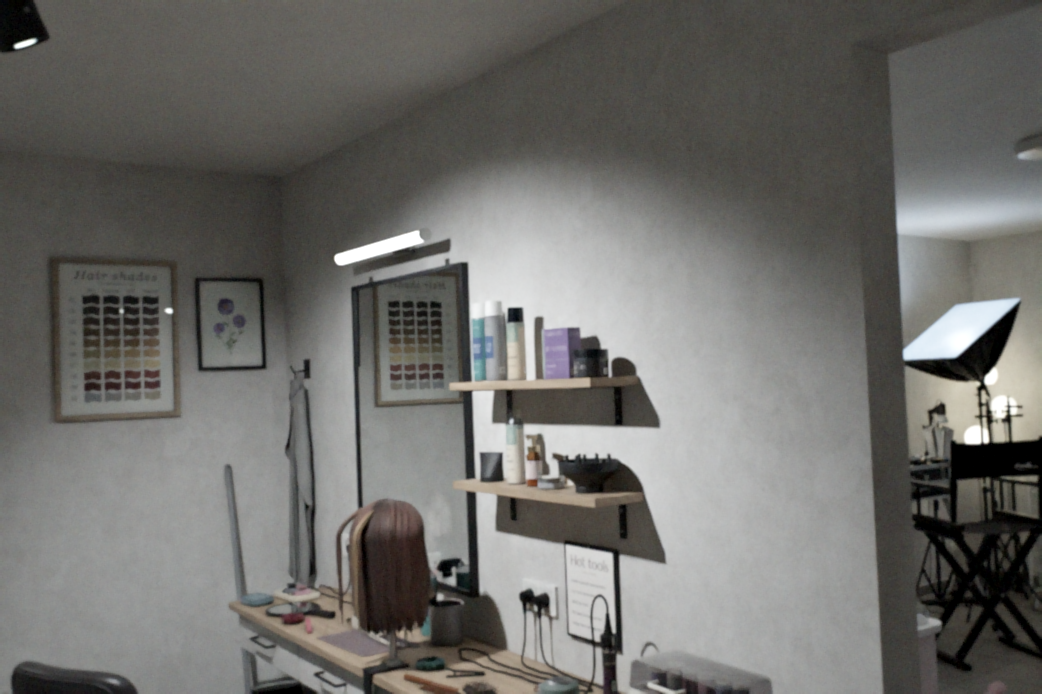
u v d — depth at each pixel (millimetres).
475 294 2989
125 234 3885
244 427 4118
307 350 4050
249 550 4102
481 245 2959
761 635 2076
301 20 2462
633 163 2396
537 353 2728
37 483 3658
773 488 2047
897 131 3849
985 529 5325
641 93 2370
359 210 3641
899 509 1895
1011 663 5169
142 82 2904
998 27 2698
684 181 2253
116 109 3169
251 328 4149
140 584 3848
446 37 2621
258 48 2652
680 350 2268
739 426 2122
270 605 3559
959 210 5875
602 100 2490
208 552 4005
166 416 3938
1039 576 6266
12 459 3615
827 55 1927
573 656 2606
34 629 3626
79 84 2901
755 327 2083
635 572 2401
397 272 3400
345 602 3554
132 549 3838
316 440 3981
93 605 3746
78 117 3243
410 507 2717
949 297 7149
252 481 4125
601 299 2500
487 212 2931
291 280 4185
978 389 6272
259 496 4139
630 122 2404
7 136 3445
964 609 6348
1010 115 3662
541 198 2707
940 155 4317
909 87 3248
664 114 2306
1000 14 1751
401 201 3372
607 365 2387
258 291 4175
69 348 3738
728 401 2148
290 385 4001
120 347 3844
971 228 6671
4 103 3059
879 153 1918
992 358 6200
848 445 1894
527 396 2769
